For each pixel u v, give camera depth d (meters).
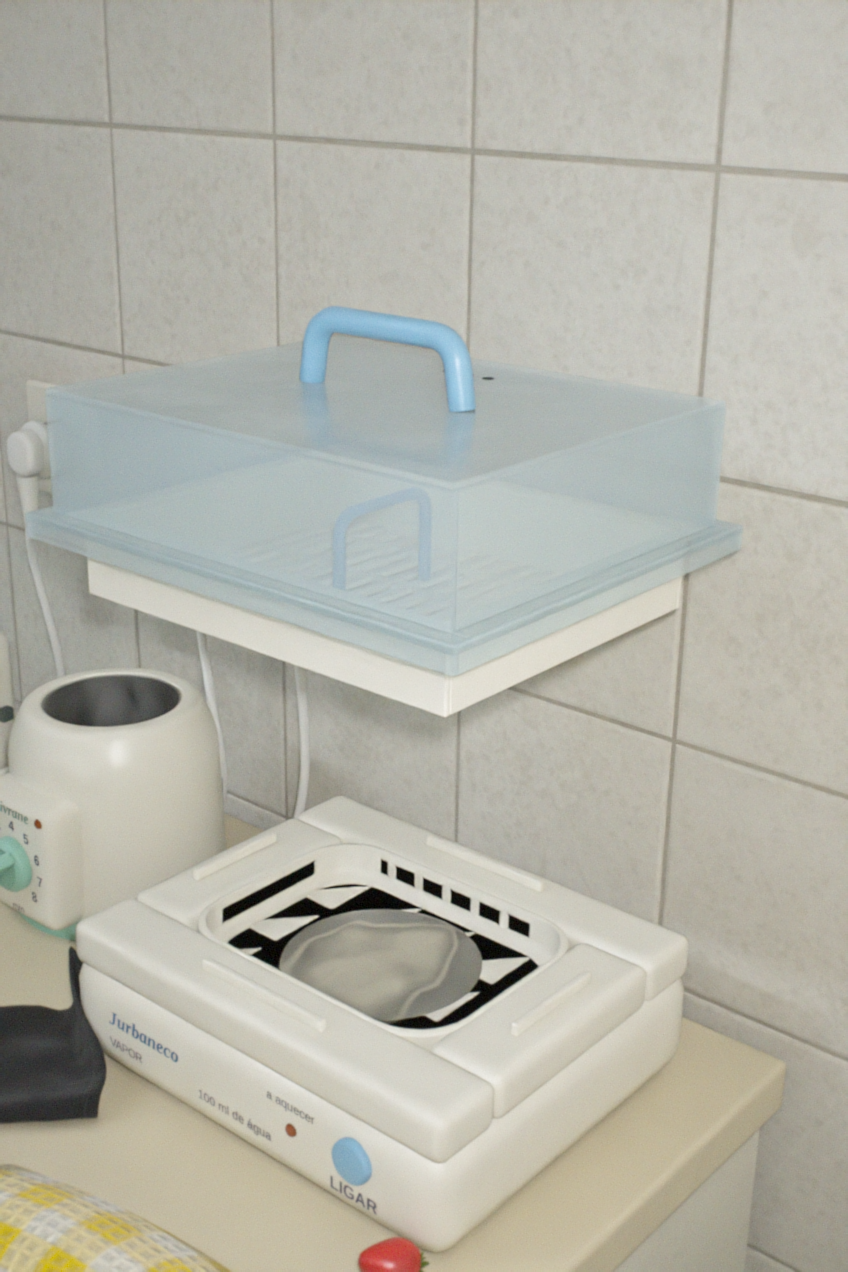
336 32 0.884
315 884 0.884
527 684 0.920
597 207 0.805
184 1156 0.764
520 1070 0.703
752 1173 0.875
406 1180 0.683
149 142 1.006
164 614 0.714
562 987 0.748
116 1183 0.746
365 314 0.700
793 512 0.778
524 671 0.652
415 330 0.681
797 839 0.827
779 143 0.732
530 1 0.798
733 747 0.838
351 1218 0.726
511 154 0.832
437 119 0.855
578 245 0.818
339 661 0.648
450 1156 0.674
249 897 0.847
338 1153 0.702
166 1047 0.778
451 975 0.802
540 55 0.803
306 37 0.899
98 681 0.995
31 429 1.107
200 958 0.778
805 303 0.745
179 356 1.041
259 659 1.069
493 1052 0.710
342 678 0.649
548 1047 0.718
